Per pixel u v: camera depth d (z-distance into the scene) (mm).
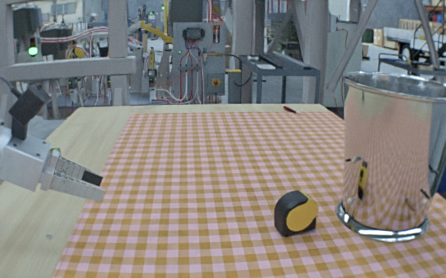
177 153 1001
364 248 577
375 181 577
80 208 699
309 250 581
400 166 542
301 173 881
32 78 2000
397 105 510
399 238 584
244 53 3985
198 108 1475
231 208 720
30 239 579
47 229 616
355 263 539
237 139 1117
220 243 605
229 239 616
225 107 1494
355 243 593
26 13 3036
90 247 575
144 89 3565
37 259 527
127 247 583
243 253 577
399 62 3795
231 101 3200
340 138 1136
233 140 1108
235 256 570
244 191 791
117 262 542
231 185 818
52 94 3089
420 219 590
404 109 506
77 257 545
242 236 625
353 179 622
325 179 847
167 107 1487
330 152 1017
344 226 648
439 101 483
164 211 704
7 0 1824
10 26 1930
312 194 775
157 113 1395
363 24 3976
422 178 543
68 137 1118
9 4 1844
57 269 509
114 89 2073
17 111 428
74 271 510
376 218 597
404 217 577
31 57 3182
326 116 1386
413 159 530
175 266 541
